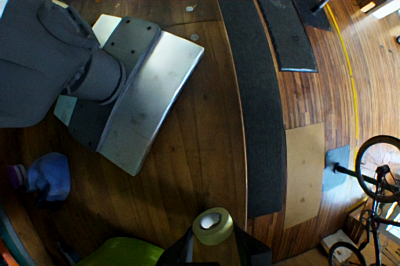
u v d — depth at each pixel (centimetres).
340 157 102.2
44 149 20.1
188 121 18.1
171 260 9.6
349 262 46.9
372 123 94.3
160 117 16.4
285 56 96.8
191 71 16.3
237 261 20.3
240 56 99.7
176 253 10.7
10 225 17.0
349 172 85.2
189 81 17.5
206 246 20.0
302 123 102.5
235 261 20.3
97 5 16.6
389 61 76.8
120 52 14.8
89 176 19.8
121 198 19.8
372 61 84.0
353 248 47.2
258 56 98.6
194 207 19.3
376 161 98.3
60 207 20.7
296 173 106.8
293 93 100.4
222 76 17.2
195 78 17.4
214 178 18.7
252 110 103.7
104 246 17.3
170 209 19.5
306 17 88.7
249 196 111.1
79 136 16.2
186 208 19.4
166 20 16.6
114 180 19.5
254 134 105.6
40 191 17.4
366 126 95.9
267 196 110.3
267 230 114.7
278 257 118.8
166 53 15.5
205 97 17.6
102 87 12.3
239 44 98.5
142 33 14.4
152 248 18.7
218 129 18.0
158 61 15.7
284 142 105.2
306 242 115.1
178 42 15.3
